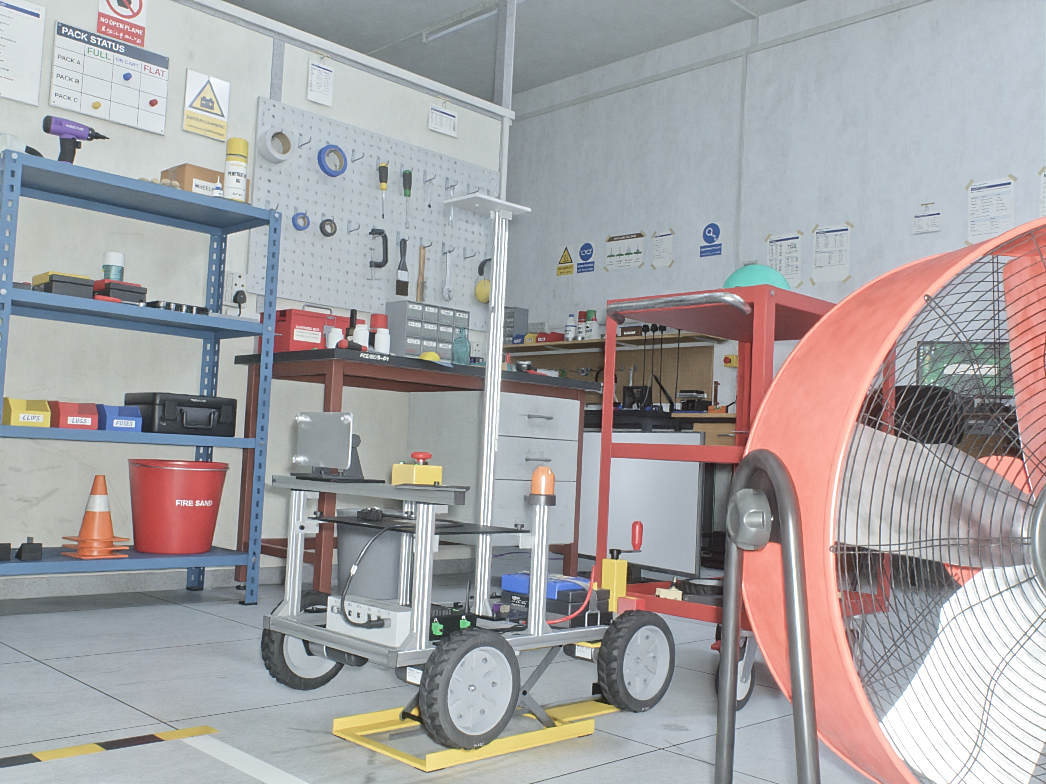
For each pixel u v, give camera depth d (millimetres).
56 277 2732
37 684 1954
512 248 7080
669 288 6067
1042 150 4605
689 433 3870
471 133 4215
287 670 1721
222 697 1923
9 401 2663
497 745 1626
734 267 5747
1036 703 1030
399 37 6306
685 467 3876
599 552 2279
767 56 5699
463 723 1454
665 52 6231
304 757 1575
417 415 3807
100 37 3127
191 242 3346
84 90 3092
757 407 2015
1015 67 4719
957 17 4935
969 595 1071
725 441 4997
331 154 3710
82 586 3084
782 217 5549
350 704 1918
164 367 3277
